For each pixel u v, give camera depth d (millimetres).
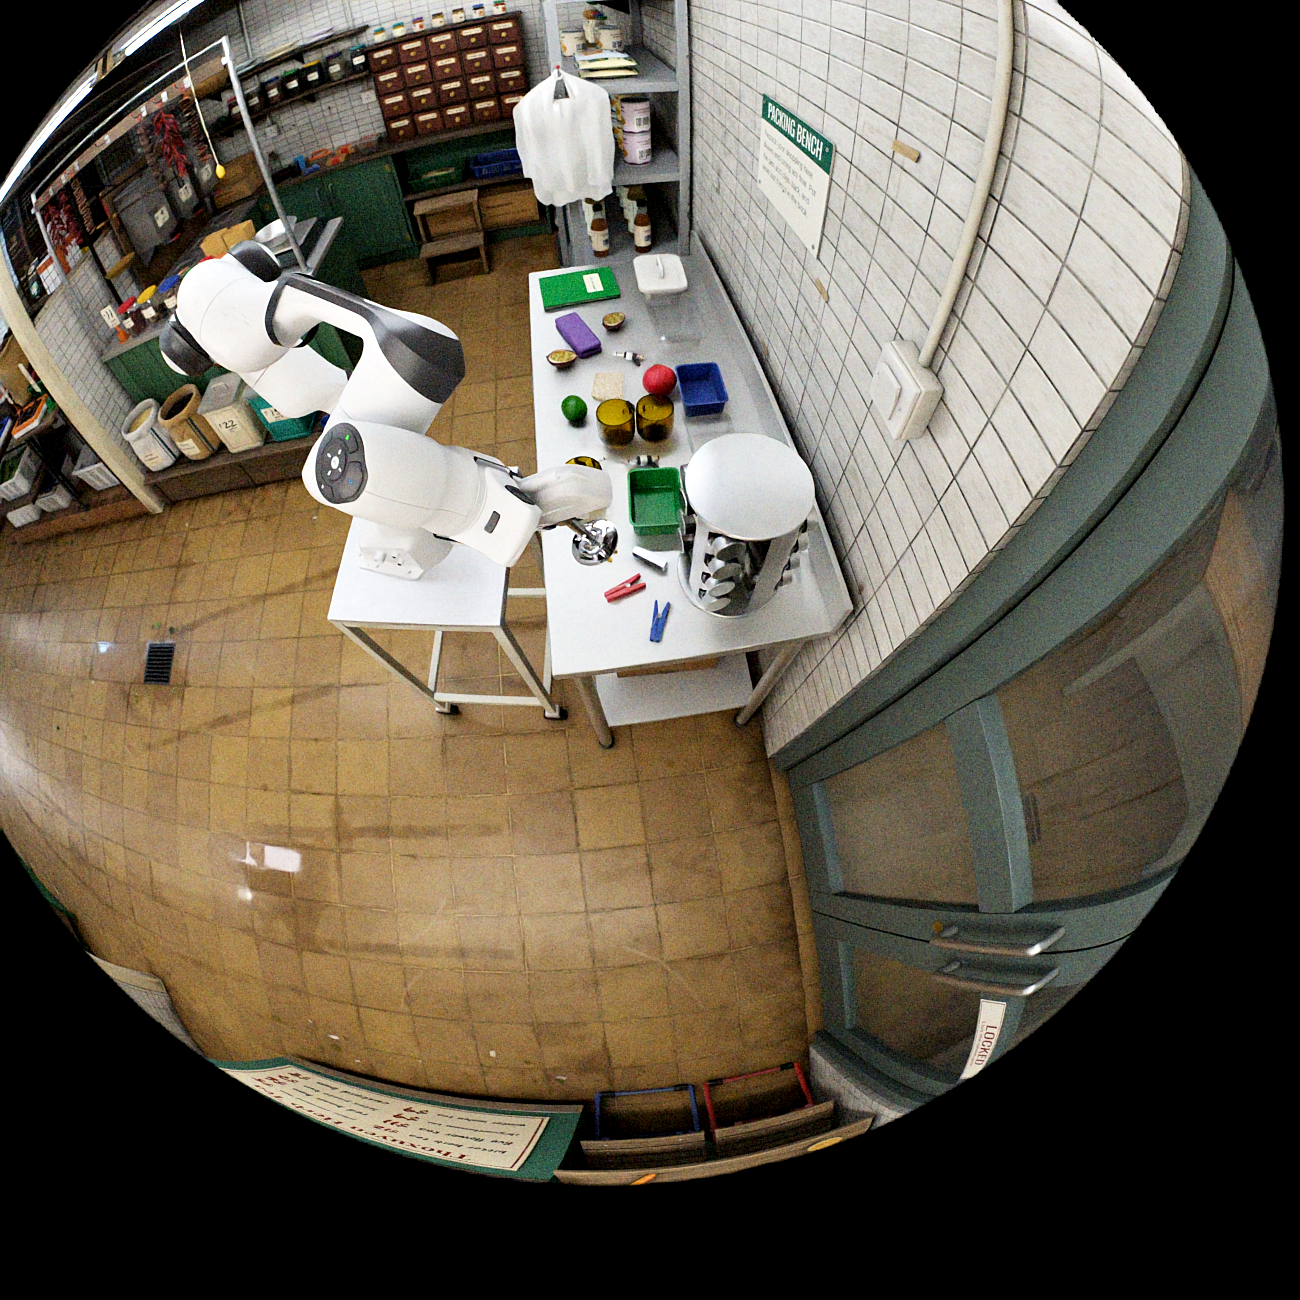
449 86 2467
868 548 820
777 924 1276
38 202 1003
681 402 1249
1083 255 286
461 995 1187
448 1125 621
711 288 1426
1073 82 189
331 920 1317
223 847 1432
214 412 1965
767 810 1489
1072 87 195
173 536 2236
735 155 1072
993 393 464
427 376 492
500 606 1059
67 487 2055
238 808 1527
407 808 1556
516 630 1891
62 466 2172
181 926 1190
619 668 931
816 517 771
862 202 629
